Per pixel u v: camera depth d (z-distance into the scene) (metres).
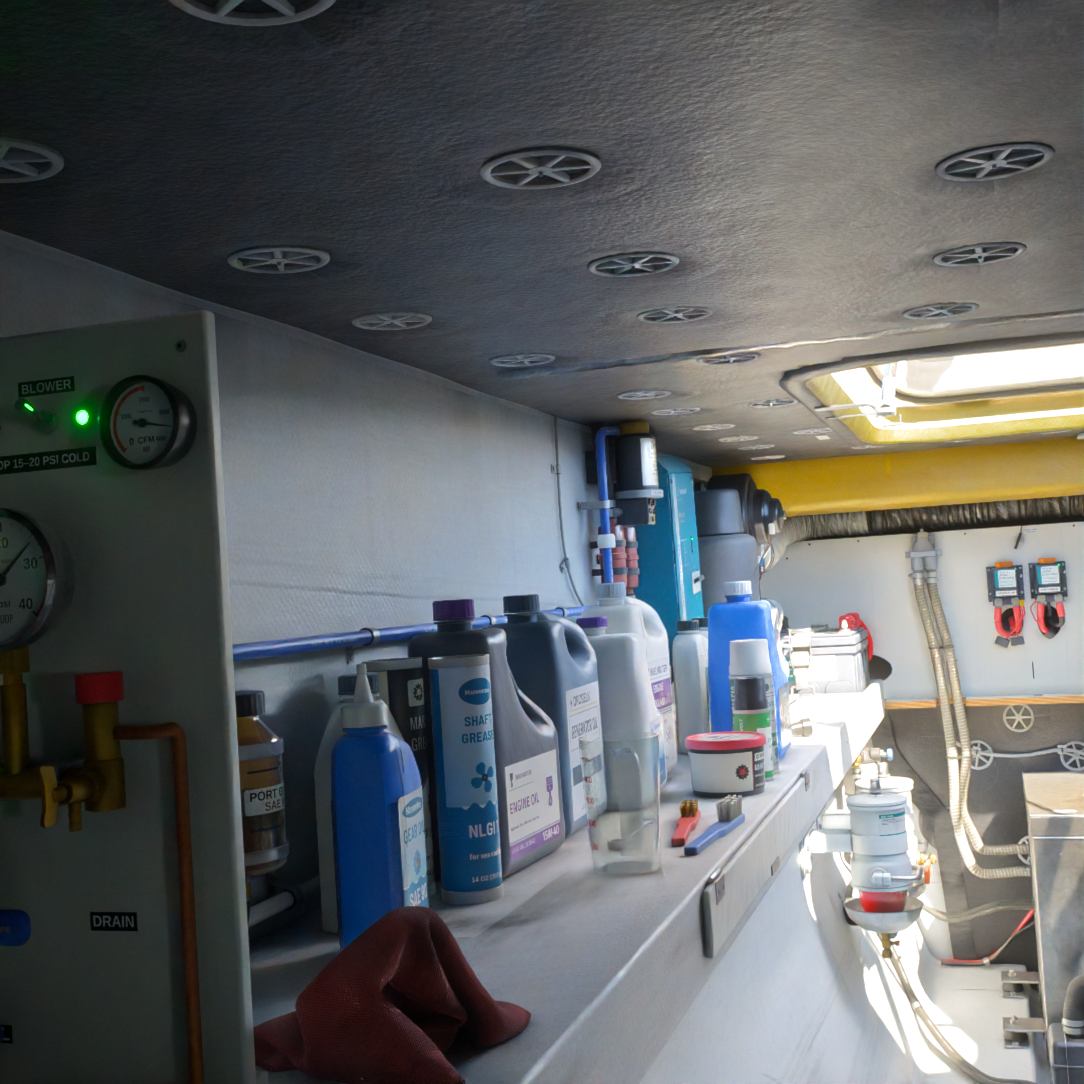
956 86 0.798
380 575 1.541
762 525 3.106
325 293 1.228
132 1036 0.794
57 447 0.815
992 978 3.632
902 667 3.733
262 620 1.284
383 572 1.549
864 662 3.531
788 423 2.540
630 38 0.704
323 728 1.385
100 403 0.806
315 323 1.373
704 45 0.719
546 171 0.916
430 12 0.656
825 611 3.799
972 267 1.302
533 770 1.481
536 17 0.669
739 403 2.218
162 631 0.791
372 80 0.735
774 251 1.182
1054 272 1.334
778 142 0.886
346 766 1.114
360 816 1.110
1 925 0.728
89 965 0.803
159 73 0.708
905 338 1.683
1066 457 3.219
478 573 1.836
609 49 0.717
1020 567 3.635
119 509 0.801
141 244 1.028
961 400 2.977
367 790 1.110
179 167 0.864
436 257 1.126
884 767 2.857
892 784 2.813
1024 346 1.747
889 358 1.793
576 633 1.777
